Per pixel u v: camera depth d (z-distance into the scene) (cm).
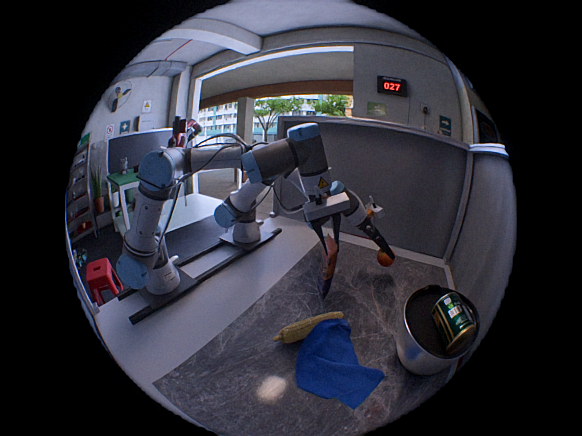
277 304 55.8
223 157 42.6
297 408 25.9
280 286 63.7
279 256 81.4
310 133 34.8
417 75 133.7
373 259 81.8
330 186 41.6
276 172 37.0
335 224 47.3
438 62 106.3
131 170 211.1
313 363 35.6
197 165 41.5
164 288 49.2
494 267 32.4
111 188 222.6
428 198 80.8
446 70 105.6
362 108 179.3
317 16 126.9
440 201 78.2
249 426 19.7
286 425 21.2
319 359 36.0
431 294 41.7
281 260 78.8
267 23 150.5
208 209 271.5
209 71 256.7
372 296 59.8
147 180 29.1
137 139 222.9
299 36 175.0
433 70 118.4
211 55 238.4
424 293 41.5
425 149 74.5
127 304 43.2
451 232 77.5
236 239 85.1
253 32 175.1
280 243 91.8
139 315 39.5
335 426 20.0
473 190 61.9
